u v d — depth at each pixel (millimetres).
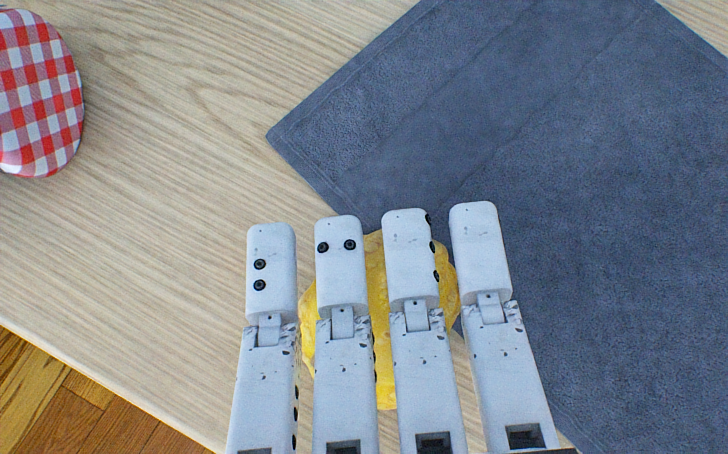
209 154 315
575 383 282
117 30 336
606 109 323
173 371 284
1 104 256
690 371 284
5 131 259
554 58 331
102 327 289
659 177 312
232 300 294
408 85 325
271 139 315
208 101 324
